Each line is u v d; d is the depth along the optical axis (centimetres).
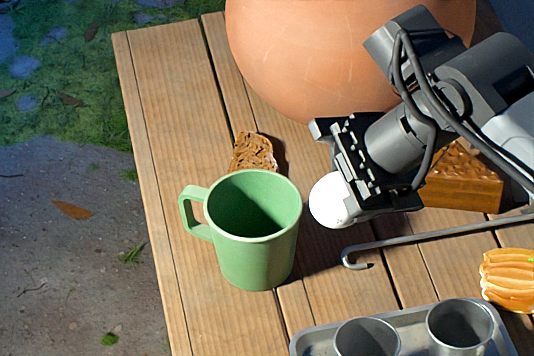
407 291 154.9
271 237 149.3
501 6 211.5
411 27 110.9
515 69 103.8
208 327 156.5
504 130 102.3
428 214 162.7
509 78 103.6
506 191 163.1
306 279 158.9
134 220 272.4
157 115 184.4
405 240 158.4
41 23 324.9
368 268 158.4
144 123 183.7
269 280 156.9
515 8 204.7
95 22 320.6
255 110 181.5
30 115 301.5
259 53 163.0
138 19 319.2
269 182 157.6
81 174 284.8
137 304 256.4
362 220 127.5
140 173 176.9
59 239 272.4
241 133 176.4
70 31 320.7
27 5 331.2
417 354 148.1
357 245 159.0
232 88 185.5
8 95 307.9
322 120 120.9
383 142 116.2
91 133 293.5
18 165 290.4
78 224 274.5
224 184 157.7
